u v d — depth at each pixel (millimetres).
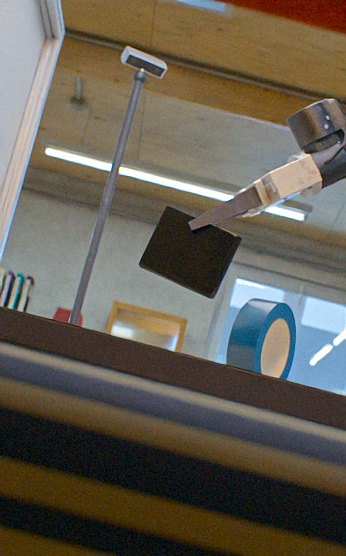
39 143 8487
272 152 7802
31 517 520
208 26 6669
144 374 1416
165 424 544
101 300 8744
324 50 6613
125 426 539
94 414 541
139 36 6927
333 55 6636
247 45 6748
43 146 7790
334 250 8846
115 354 1418
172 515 523
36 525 520
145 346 1420
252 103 7022
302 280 8885
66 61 7022
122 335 8572
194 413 554
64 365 567
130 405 549
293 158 1969
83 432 534
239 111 7013
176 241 1907
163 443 537
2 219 2822
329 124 1978
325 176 1963
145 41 6960
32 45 2733
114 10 6746
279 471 537
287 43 6637
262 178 1921
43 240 8790
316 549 523
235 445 543
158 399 557
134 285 8766
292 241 8845
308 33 6503
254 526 524
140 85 2851
